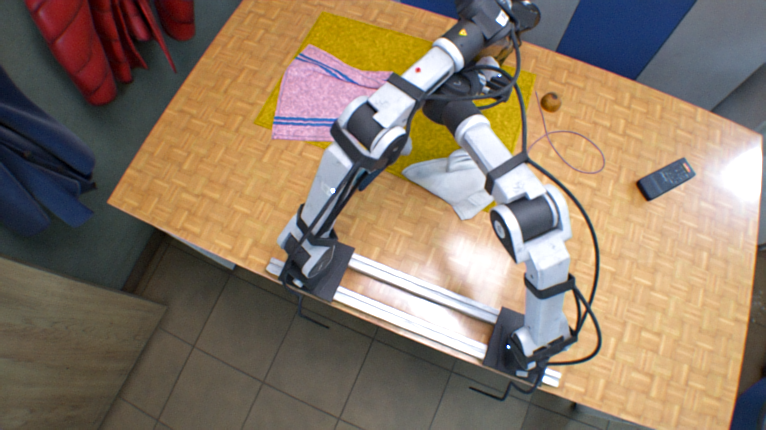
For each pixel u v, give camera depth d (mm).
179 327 1649
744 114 1260
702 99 1314
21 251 1104
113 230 1470
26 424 1107
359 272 935
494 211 567
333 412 1544
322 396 1564
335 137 622
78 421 1359
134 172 1022
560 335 696
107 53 1050
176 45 1434
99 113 1225
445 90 662
